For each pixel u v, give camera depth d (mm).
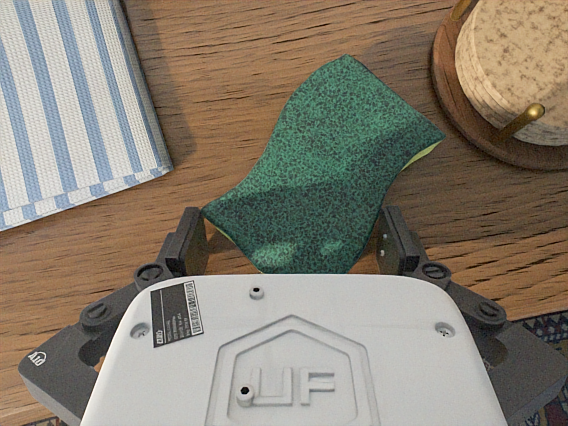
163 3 237
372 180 189
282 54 230
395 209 183
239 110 223
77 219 211
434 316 114
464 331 111
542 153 211
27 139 204
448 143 220
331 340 106
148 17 235
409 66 229
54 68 213
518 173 217
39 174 200
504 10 205
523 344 131
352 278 126
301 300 118
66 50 216
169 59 229
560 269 206
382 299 119
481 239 209
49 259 207
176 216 211
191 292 122
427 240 209
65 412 117
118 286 204
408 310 115
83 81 213
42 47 215
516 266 207
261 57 230
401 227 171
